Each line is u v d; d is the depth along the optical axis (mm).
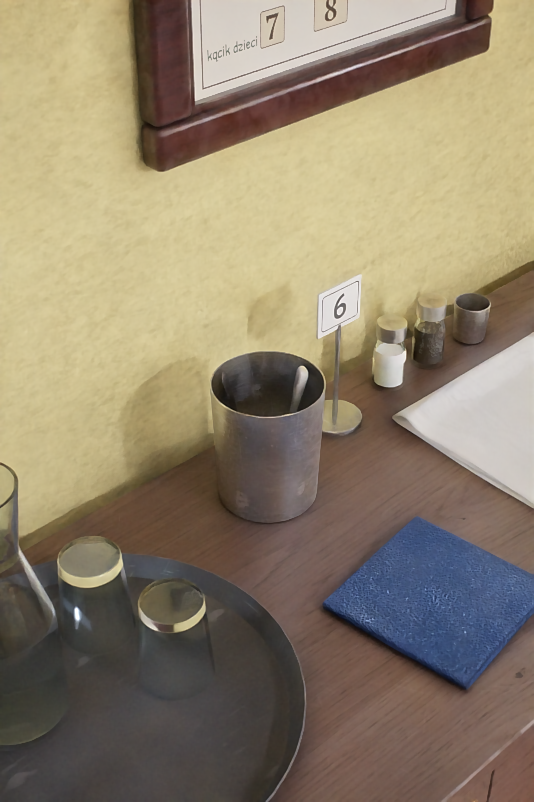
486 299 1491
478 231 1589
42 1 984
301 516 1238
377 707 1037
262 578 1165
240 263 1294
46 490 1243
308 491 1228
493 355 1477
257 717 1023
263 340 1379
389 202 1428
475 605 1118
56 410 1202
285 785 972
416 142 1412
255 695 1043
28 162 1046
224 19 1110
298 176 1296
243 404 1261
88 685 1052
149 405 1294
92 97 1062
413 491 1269
